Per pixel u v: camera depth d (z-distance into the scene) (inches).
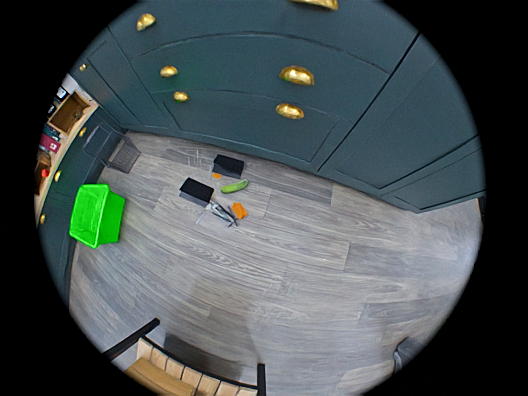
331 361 15.60
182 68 12.19
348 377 12.39
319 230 27.19
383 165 17.19
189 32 7.56
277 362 16.59
